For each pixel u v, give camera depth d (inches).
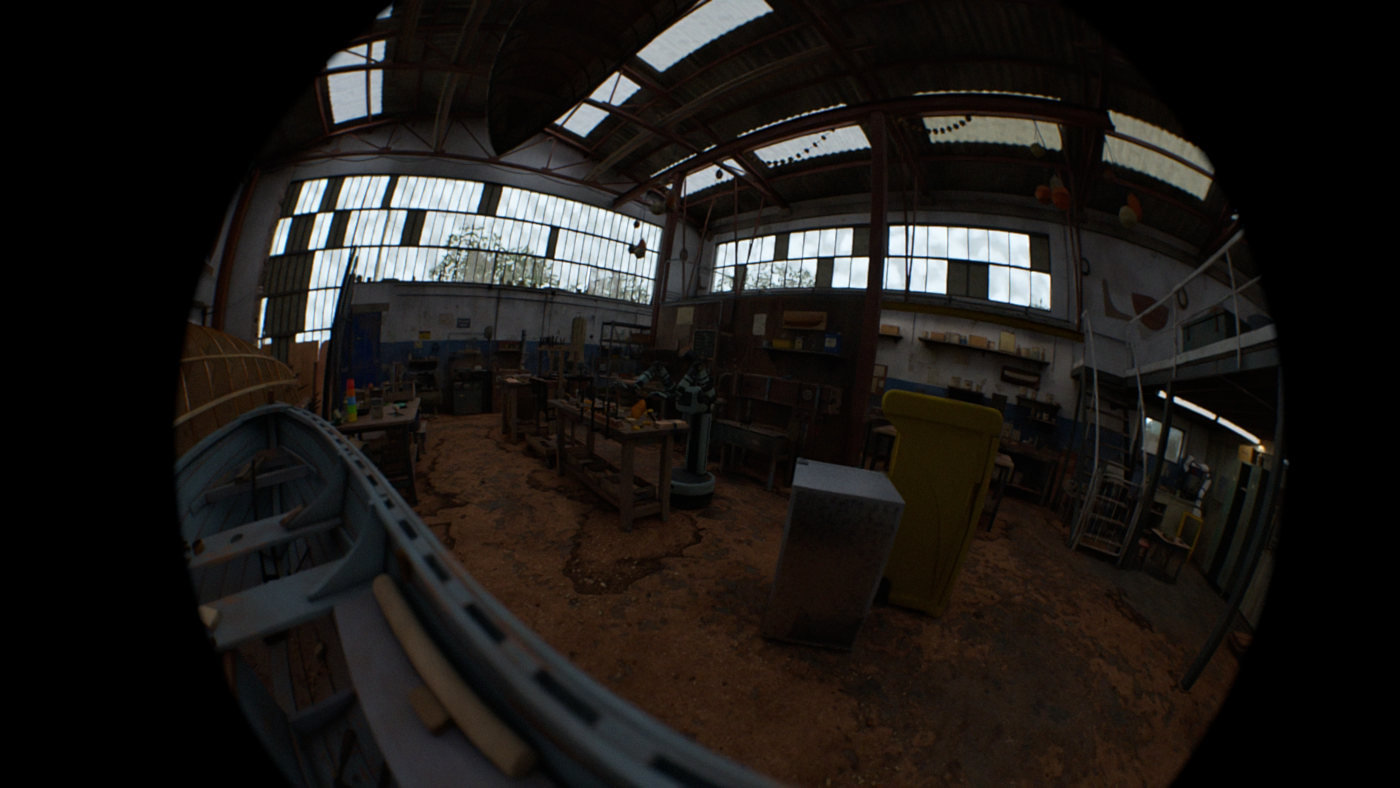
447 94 71.97
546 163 210.64
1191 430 76.43
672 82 142.13
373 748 10.07
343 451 25.27
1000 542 108.31
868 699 45.78
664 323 231.08
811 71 115.92
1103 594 63.04
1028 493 178.91
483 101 122.85
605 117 180.88
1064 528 120.84
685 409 114.73
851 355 146.11
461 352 207.49
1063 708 30.85
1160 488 92.62
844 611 56.10
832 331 145.42
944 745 33.23
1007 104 63.66
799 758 34.93
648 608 66.28
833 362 152.51
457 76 61.44
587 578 72.24
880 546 52.19
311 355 112.28
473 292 205.80
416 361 179.03
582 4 38.76
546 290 253.66
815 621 57.77
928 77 89.47
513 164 178.43
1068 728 25.73
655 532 98.02
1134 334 106.93
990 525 116.47
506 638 13.40
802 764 33.84
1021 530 120.12
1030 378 169.28
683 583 76.96
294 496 27.43
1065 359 151.04
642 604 67.21
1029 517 136.89
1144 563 74.46
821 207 255.95
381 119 69.29
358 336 140.51
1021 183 131.87
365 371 152.08
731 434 156.18
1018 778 21.42
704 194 295.44
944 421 61.75
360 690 8.96
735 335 189.75
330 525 22.21
